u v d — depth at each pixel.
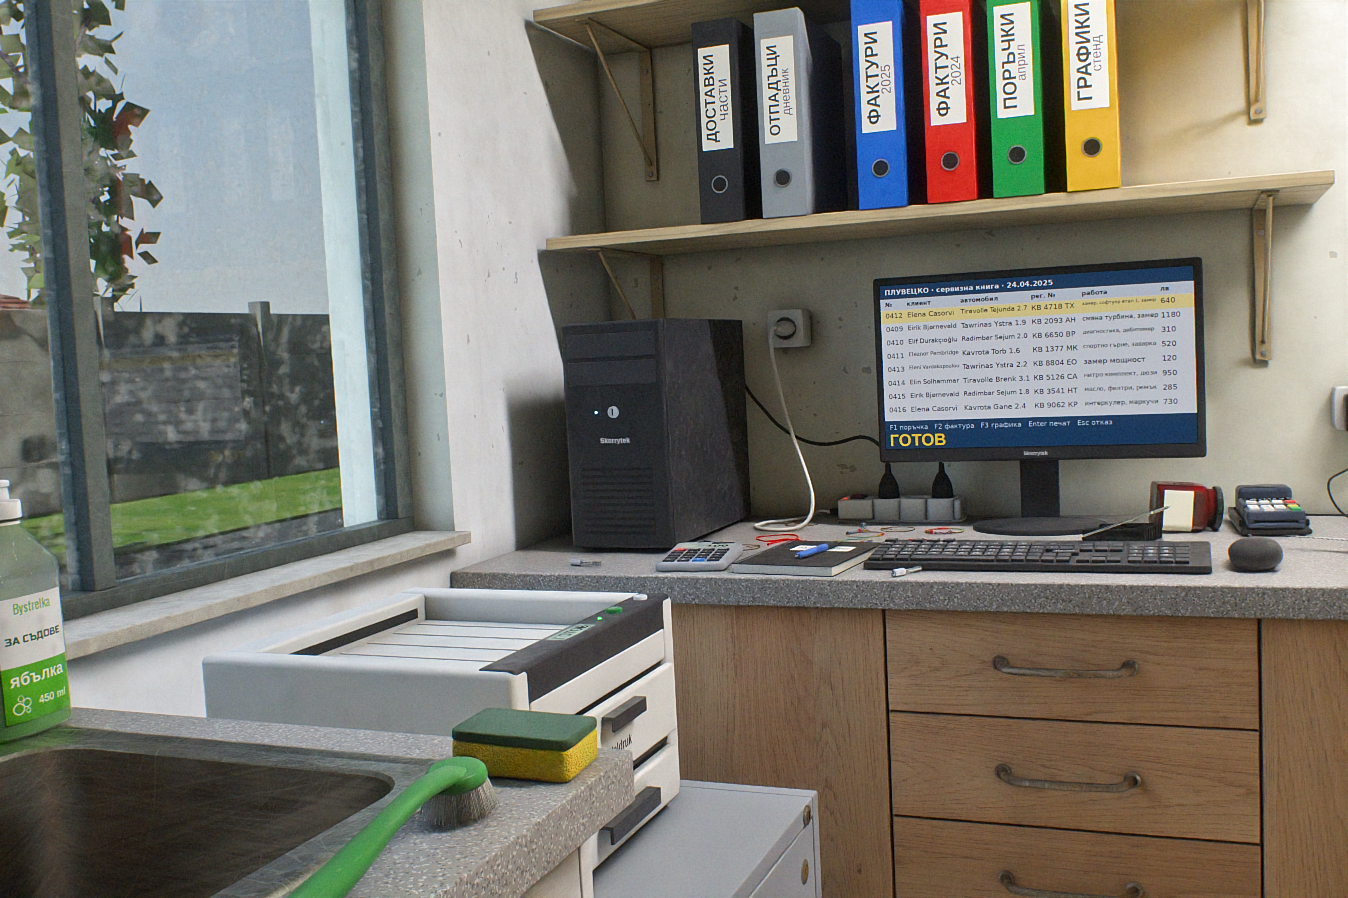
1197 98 2.045
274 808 0.997
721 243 2.211
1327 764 1.521
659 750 1.409
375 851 0.749
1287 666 1.529
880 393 2.091
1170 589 1.533
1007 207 1.885
